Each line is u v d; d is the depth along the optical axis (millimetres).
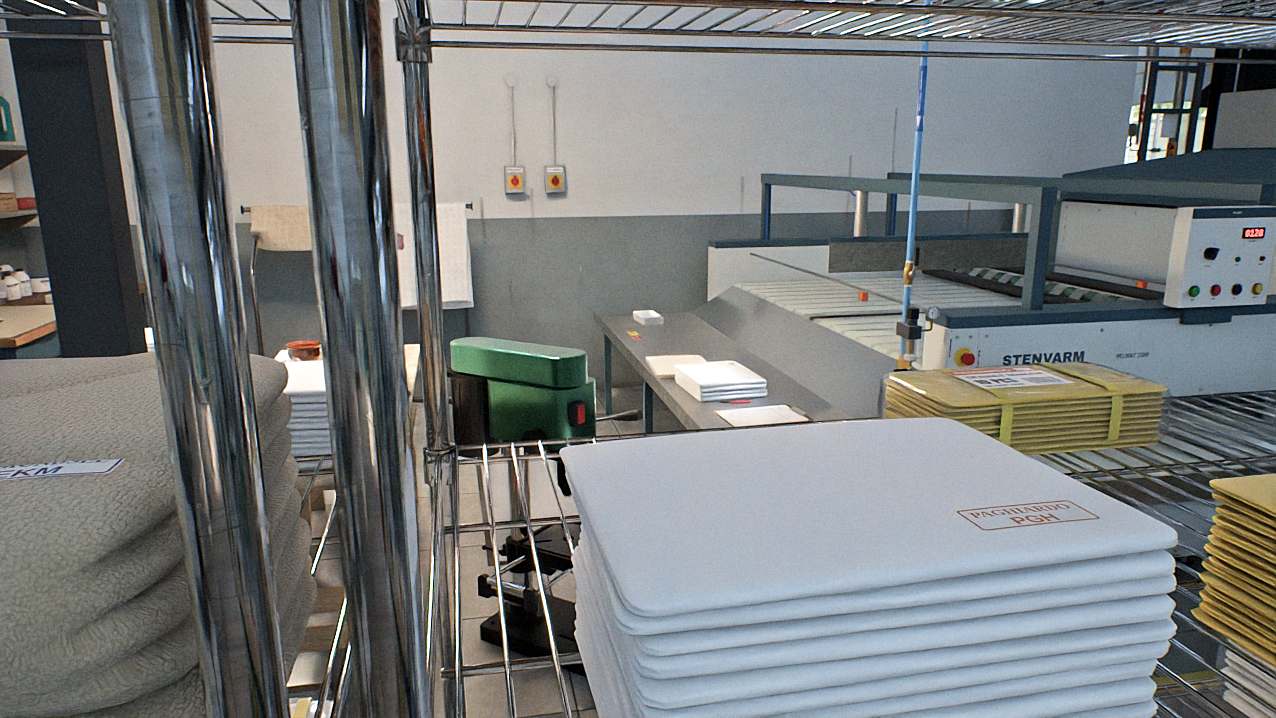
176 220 237
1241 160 4684
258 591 271
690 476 441
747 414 3319
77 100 770
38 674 286
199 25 233
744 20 5717
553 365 2619
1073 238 5849
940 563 351
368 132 243
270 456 497
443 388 845
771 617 340
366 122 243
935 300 4840
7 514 298
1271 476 531
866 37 858
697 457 467
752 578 339
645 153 5790
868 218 6221
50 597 284
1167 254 5080
